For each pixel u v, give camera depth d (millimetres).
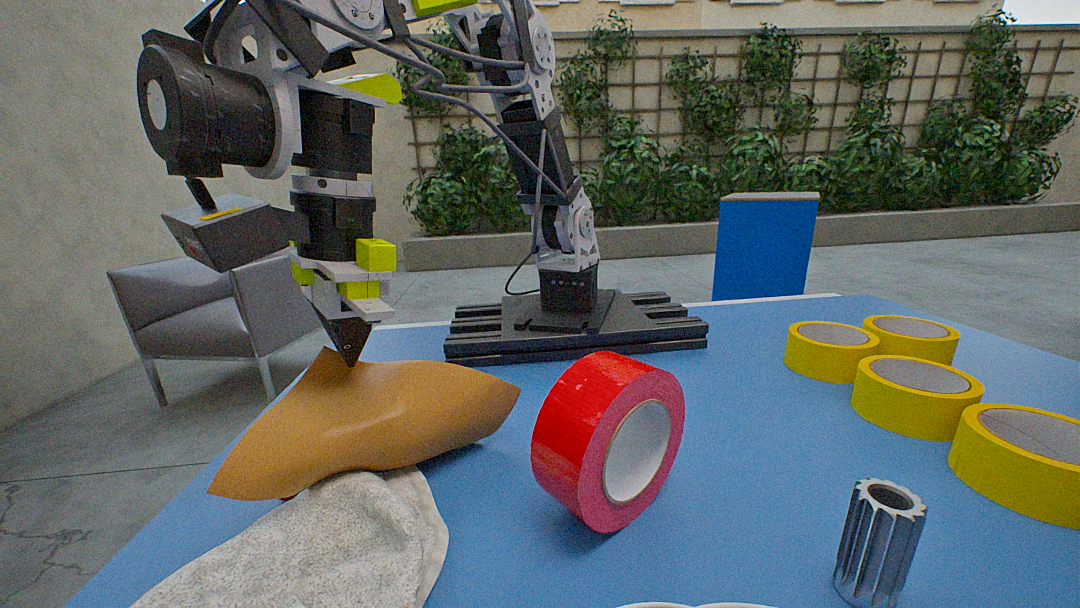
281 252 2418
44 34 2309
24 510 1492
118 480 1627
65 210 2352
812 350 527
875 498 255
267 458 297
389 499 309
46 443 1891
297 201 312
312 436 315
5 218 2068
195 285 2198
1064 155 6207
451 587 283
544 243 630
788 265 2285
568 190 569
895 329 600
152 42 229
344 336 343
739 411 471
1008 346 601
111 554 1295
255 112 255
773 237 2281
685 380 545
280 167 277
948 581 272
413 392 368
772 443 414
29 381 2119
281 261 2080
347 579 271
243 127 252
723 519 328
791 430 433
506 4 411
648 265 4897
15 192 2118
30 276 2158
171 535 335
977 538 302
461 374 394
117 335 2605
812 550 298
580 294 637
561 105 5300
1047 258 4411
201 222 249
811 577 279
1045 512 311
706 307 826
